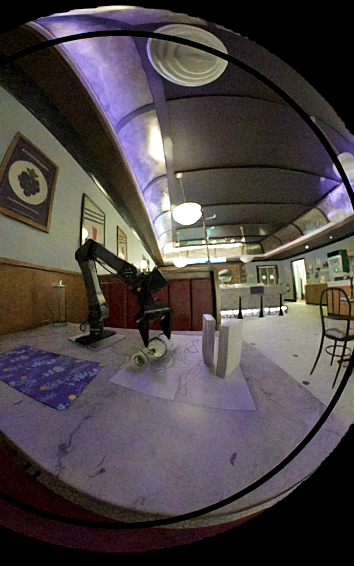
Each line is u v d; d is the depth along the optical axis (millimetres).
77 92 538
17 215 634
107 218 1793
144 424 158
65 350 448
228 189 2355
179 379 267
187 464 82
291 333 1588
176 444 115
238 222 3709
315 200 1583
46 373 291
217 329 863
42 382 252
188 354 387
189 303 1006
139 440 129
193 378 262
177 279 1073
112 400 217
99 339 537
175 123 1224
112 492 57
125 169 1380
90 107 675
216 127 1140
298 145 750
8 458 171
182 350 422
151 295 458
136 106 1016
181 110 1026
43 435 125
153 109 1053
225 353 243
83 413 181
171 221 3963
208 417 149
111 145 1063
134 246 3065
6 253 605
